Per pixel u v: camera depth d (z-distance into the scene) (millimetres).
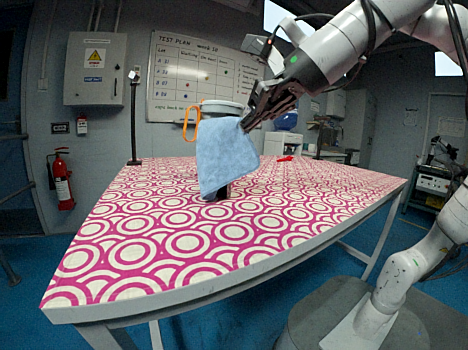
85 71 829
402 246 1167
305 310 475
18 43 564
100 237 175
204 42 1289
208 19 1248
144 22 1014
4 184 743
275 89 213
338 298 508
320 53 168
